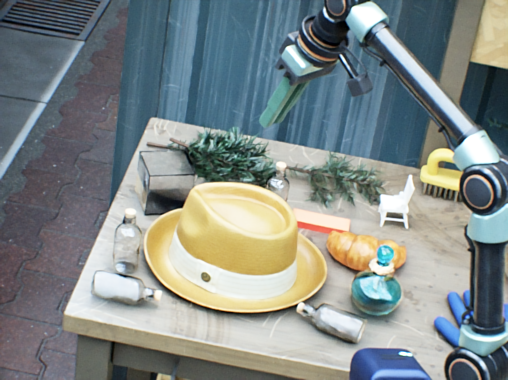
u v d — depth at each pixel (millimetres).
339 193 2186
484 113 2480
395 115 2511
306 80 1700
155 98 2530
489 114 2482
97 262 1910
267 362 1790
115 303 1831
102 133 3951
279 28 2430
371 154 2548
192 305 1854
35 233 3437
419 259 2046
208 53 2495
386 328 1875
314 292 1887
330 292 1933
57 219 3511
